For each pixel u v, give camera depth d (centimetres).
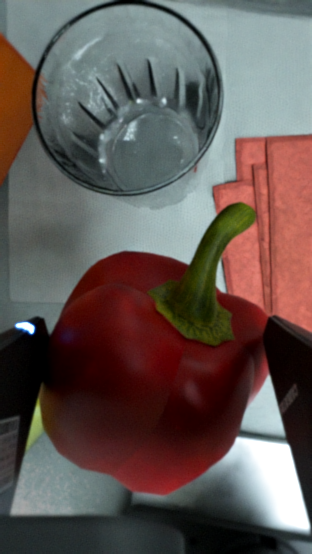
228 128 33.4
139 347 12.4
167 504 34.6
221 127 33.5
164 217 34.2
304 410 11.3
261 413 34.3
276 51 32.8
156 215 34.3
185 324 14.1
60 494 36.3
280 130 33.1
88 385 12.5
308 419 11.1
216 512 34.2
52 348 13.3
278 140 32.7
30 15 34.6
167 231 34.3
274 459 33.5
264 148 33.0
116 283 14.5
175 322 14.1
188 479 14.9
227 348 14.3
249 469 33.8
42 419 15.3
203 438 13.4
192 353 13.5
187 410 13.1
